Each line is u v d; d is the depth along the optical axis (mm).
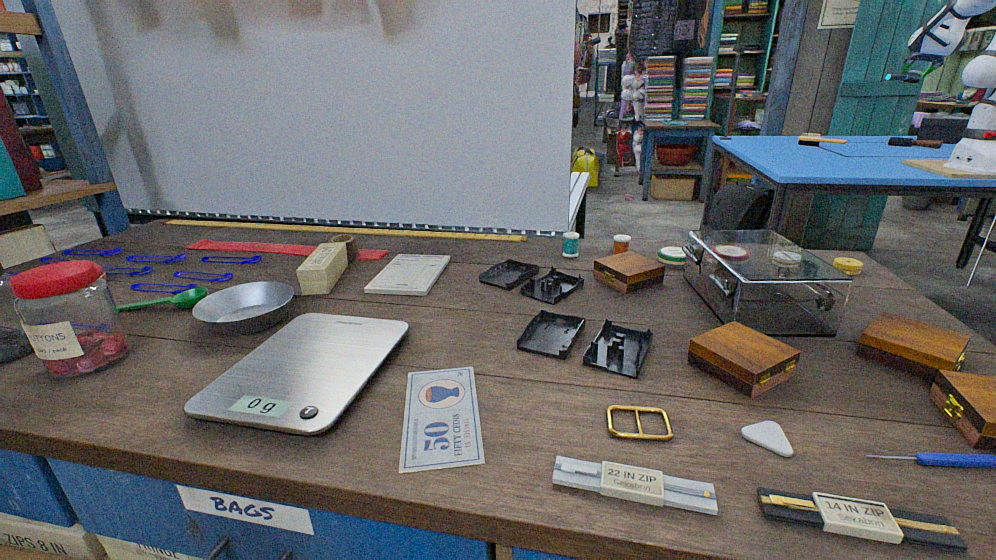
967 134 1712
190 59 1225
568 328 632
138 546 712
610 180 5526
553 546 365
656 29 4818
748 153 2262
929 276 2771
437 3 1023
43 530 765
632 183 5339
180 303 706
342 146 1214
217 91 1242
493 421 468
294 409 465
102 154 1107
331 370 527
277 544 468
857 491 380
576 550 361
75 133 1066
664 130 4298
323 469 415
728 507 369
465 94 1084
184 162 1360
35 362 590
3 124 994
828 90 2907
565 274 782
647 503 373
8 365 585
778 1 4491
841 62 2837
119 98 1329
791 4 2779
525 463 416
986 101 1658
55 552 794
